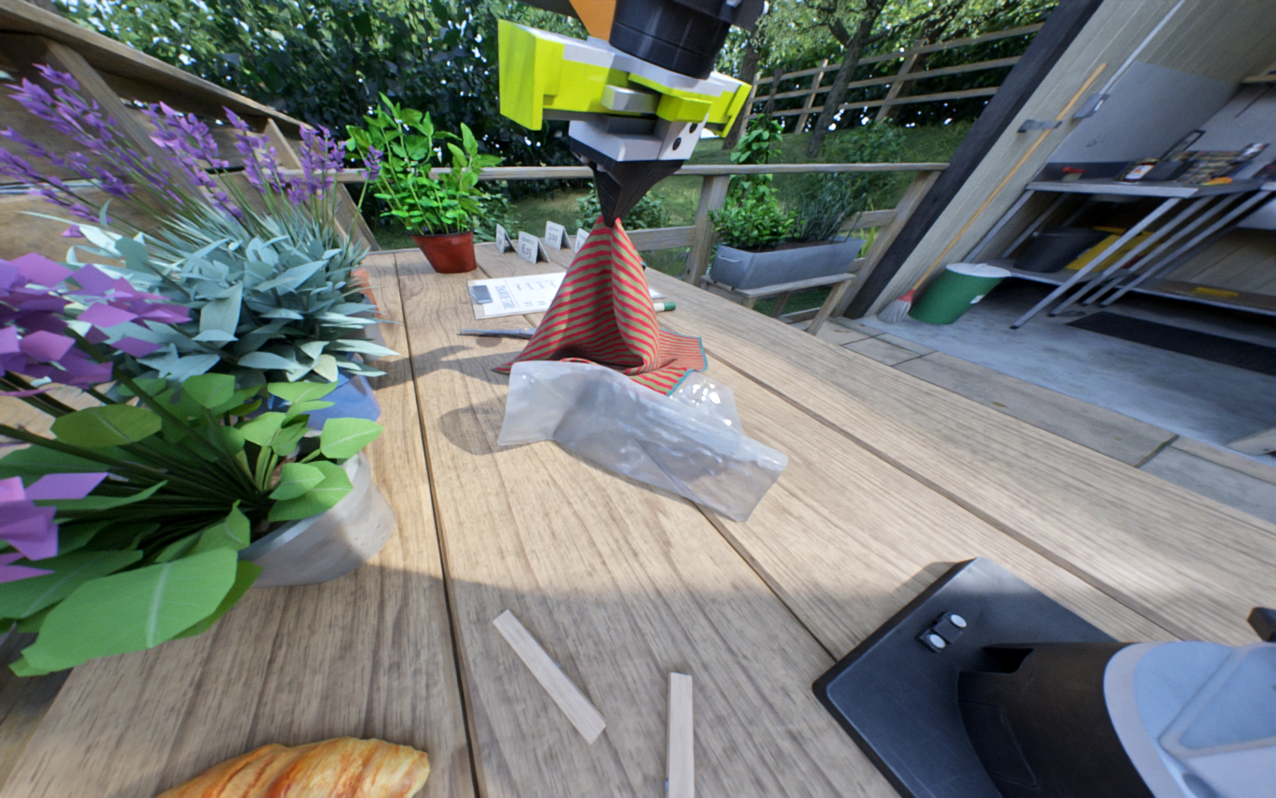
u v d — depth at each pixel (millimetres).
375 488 194
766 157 2915
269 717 144
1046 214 2091
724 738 138
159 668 157
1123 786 90
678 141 202
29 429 272
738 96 217
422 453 275
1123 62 1407
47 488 78
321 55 3011
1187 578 191
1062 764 102
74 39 430
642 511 227
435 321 488
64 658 75
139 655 161
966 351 1855
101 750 136
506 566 196
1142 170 1730
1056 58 1242
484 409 318
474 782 132
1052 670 117
